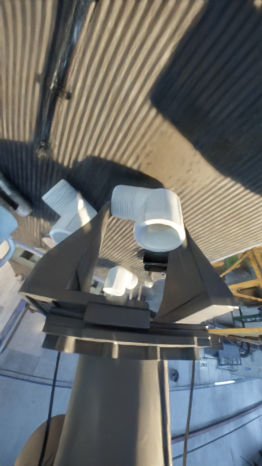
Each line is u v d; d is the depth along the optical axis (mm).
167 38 58
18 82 80
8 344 2763
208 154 99
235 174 106
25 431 2960
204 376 7623
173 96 77
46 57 69
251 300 1249
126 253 234
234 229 150
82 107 90
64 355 4679
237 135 86
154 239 119
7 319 1532
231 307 68
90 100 86
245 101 71
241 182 109
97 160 119
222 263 1688
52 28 58
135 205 111
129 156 112
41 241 262
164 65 67
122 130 98
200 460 4802
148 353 53
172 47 60
